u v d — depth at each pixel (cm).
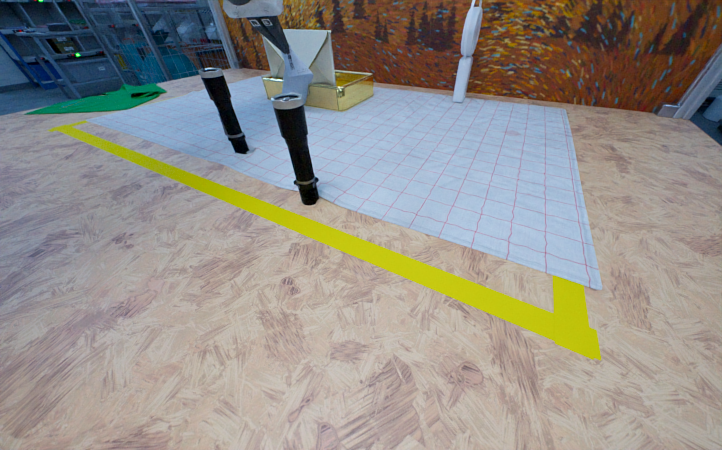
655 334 20.9
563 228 30.7
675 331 21.0
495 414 16.9
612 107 65.4
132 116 65.9
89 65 326.7
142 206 35.6
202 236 30.7
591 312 22.4
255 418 17.0
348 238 30.0
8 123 63.4
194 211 34.5
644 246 28.4
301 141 29.2
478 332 21.2
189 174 42.3
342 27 85.9
